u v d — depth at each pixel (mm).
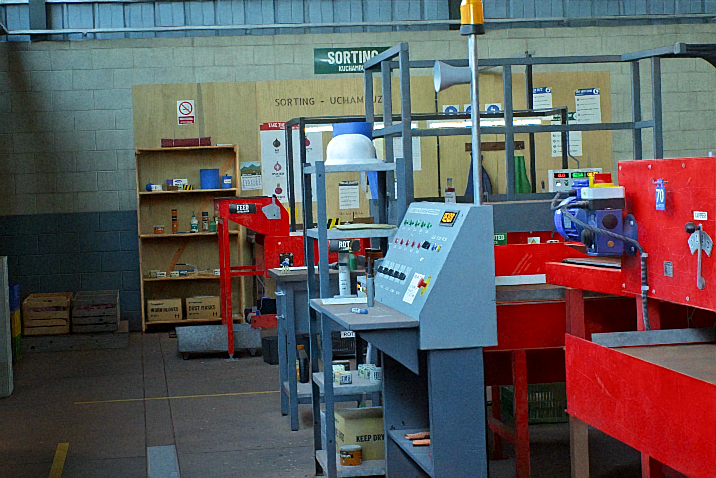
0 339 10746
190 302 15058
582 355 4627
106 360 12833
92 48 15187
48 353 13555
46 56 15126
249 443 8496
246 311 13122
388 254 6815
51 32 14904
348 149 7017
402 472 6820
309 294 7487
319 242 6925
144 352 13335
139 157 15266
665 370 3896
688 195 4442
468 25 5647
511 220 8280
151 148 14879
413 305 5806
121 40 15224
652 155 16029
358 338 9497
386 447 6808
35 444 8738
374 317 5820
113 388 11034
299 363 9310
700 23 16177
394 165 6964
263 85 15414
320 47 15503
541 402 8753
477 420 5711
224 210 12400
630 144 15992
